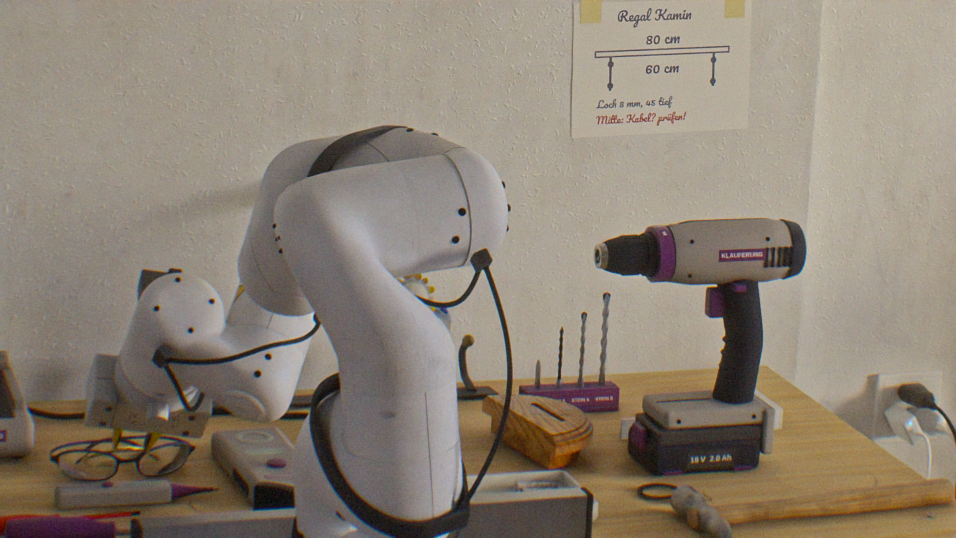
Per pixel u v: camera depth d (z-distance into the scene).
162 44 2.535
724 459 2.422
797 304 2.834
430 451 1.763
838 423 2.603
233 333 2.085
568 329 2.740
